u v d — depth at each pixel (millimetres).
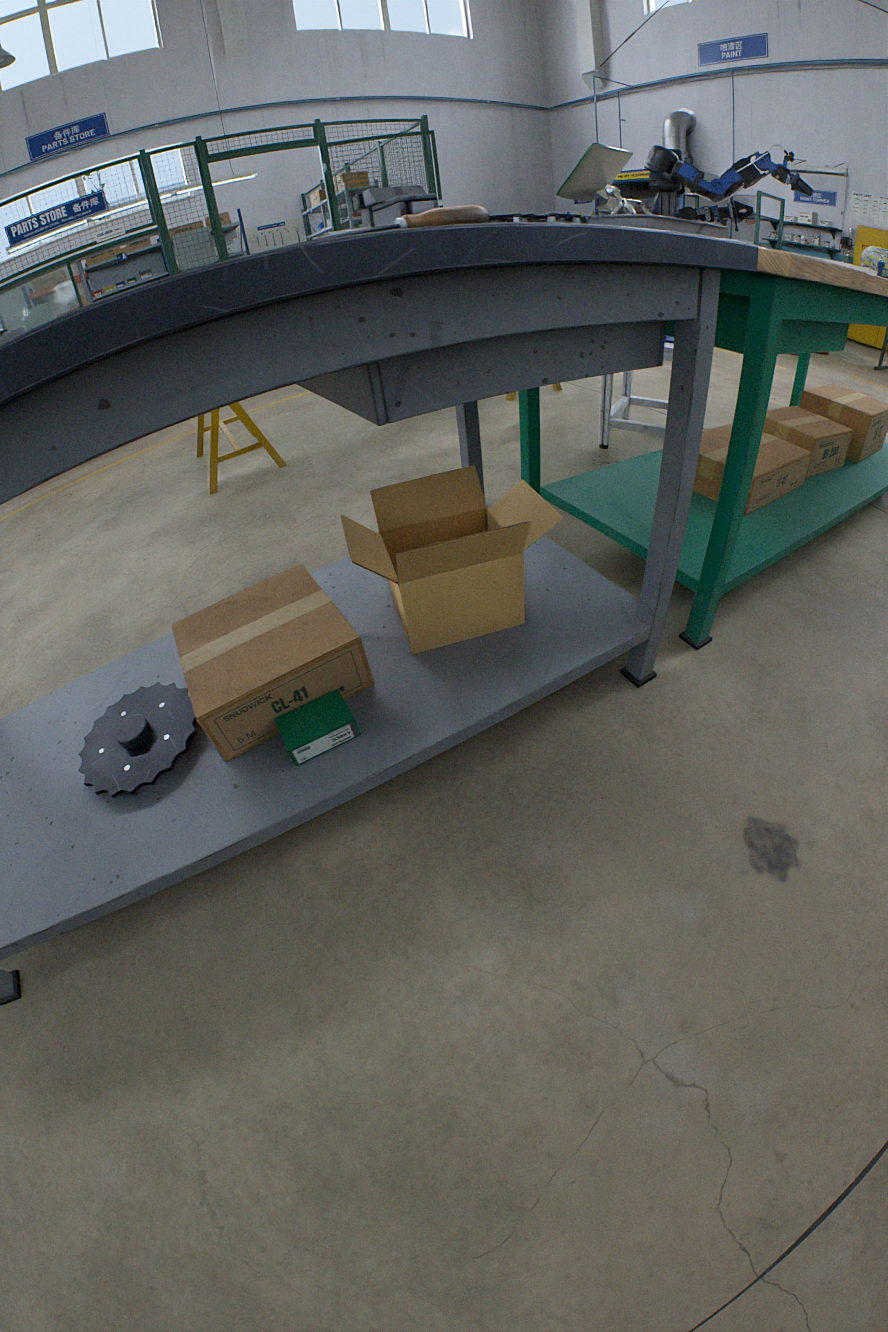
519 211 8081
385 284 367
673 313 522
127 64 3526
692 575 1044
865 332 4568
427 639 937
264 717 803
